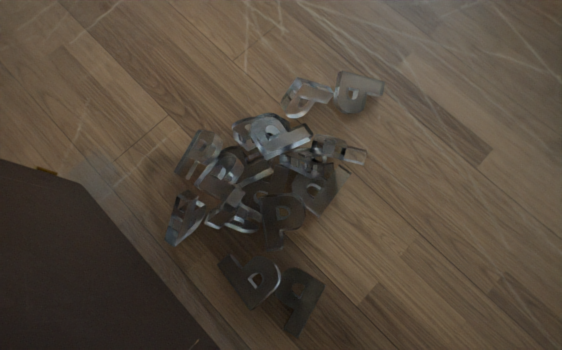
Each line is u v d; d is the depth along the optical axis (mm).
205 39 749
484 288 603
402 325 586
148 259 616
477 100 709
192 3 777
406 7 775
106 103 705
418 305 595
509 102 708
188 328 478
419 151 676
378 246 624
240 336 580
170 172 662
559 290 603
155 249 621
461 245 624
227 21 763
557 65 733
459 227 634
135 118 695
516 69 730
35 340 249
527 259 618
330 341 578
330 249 622
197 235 628
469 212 642
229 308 593
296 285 604
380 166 667
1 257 288
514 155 674
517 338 581
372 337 580
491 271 612
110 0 779
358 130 688
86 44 745
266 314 590
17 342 236
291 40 749
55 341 263
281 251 621
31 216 375
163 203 645
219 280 606
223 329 583
